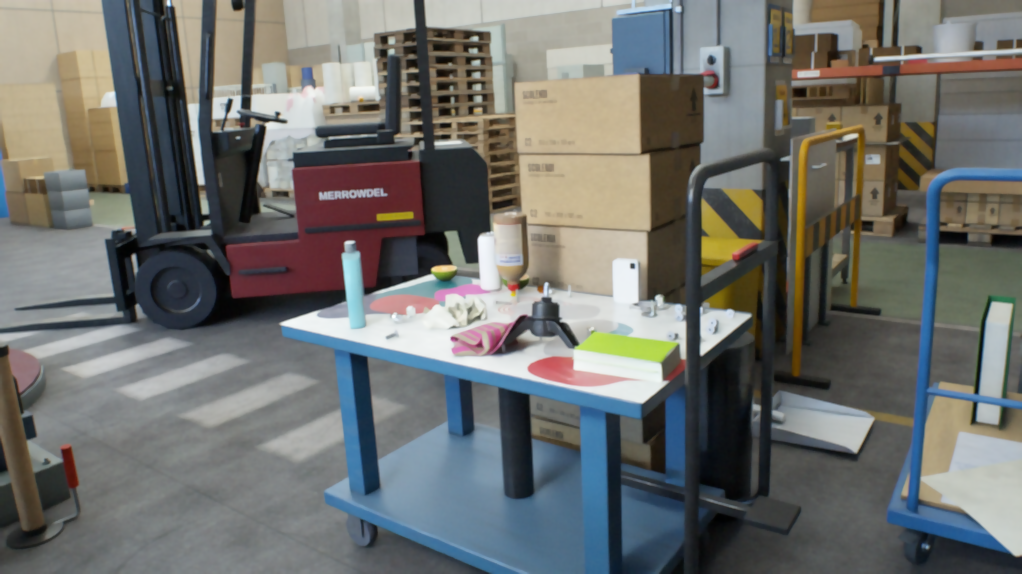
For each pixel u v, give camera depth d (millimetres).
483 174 4154
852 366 3038
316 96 9478
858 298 4009
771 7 2885
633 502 1795
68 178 8210
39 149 10358
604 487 1424
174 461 2491
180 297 4037
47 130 10422
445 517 1771
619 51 3218
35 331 4167
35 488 2041
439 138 8269
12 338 4047
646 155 1861
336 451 2516
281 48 16479
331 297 4615
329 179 3991
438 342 1624
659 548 1604
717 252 2745
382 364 3358
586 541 1478
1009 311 2081
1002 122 6396
